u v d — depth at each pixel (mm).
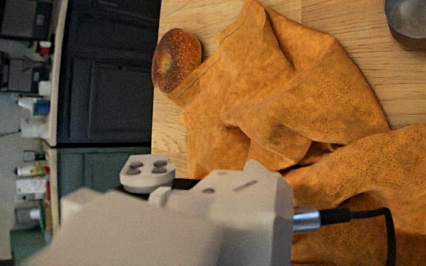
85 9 1563
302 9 232
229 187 96
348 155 163
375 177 151
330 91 178
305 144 199
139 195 99
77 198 59
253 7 249
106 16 1656
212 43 326
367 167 154
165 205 88
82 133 1606
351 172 160
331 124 176
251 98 245
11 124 1792
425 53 158
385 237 165
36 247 1569
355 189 158
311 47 218
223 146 262
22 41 1791
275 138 198
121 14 1722
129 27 1750
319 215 103
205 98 323
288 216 81
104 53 1663
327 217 105
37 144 1918
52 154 1498
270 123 186
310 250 180
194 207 86
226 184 99
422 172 142
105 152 1748
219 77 309
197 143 330
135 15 1776
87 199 59
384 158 151
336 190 167
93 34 1604
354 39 197
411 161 146
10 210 1800
